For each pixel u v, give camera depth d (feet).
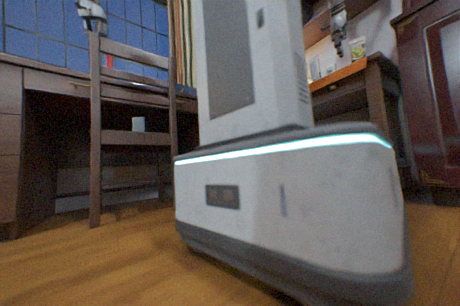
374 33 4.183
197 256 1.455
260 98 1.069
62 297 1.136
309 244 0.715
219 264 1.308
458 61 2.331
